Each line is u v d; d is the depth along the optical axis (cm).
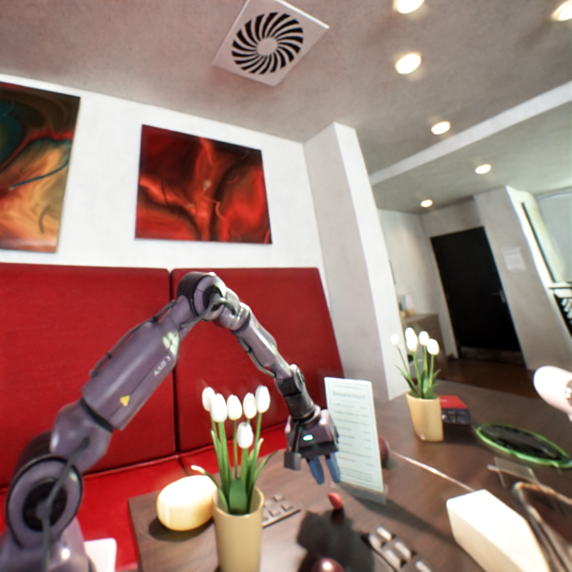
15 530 21.2
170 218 168.4
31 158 145.1
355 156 218.1
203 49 150.8
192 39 144.1
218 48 150.3
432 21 127.7
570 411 41.7
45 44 140.8
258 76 170.3
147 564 33.6
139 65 160.3
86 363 115.7
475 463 47.3
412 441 58.3
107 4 122.2
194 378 131.3
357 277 185.3
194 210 177.3
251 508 37.3
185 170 184.8
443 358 321.4
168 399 122.4
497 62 149.8
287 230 212.0
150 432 112.9
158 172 175.7
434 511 38.3
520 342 304.7
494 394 73.7
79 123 169.5
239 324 43.9
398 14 126.0
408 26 132.2
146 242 162.3
